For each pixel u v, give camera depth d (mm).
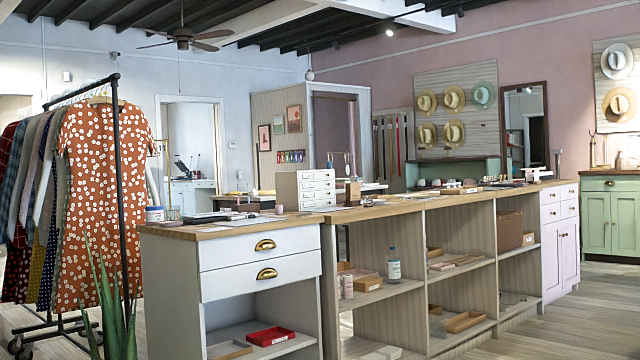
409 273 2678
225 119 7667
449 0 5319
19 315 4109
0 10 4940
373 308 2873
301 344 2136
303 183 2424
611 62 5281
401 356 2622
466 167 6756
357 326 2970
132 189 2476
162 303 2015
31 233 2659
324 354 2246
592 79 5559
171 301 1957
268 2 5980
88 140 2341
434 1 6206
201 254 1792
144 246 2107
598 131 5525
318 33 7147
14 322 3911
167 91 7040
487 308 3156
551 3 5834
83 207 2320
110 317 1742
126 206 2454
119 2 5620
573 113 5731
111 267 2403
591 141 5604
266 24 6077
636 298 3775
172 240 1922
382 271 2812
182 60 7190
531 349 2921
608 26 5402
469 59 6651
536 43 5994
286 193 2464
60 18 5887
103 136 2384
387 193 7746
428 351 2625
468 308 3254
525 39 6089
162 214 2105
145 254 2104
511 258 3695
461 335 2884
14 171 2601
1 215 2559
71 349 3267
